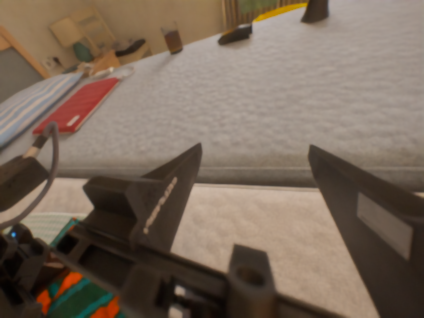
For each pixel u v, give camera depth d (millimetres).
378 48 338
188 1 1609
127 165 374
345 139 237
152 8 1716
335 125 256
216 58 586
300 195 214
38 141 174
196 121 382
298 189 223
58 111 734
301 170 240
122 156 391
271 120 307
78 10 1659
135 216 66
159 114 461
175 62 709
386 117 237
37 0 1308
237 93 402
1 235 149
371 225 56
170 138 373
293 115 298
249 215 213
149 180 76
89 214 76
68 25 1272
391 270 51
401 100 246
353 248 66
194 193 265
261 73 424
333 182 75
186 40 1884
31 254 144
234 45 611
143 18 1805
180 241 220
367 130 234
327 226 180
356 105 266
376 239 55
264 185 275
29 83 1151
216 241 206
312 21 516
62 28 1258
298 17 585
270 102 341
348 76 314
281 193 224
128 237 61
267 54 479
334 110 275
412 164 198
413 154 200
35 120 816
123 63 1694
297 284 158
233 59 533
